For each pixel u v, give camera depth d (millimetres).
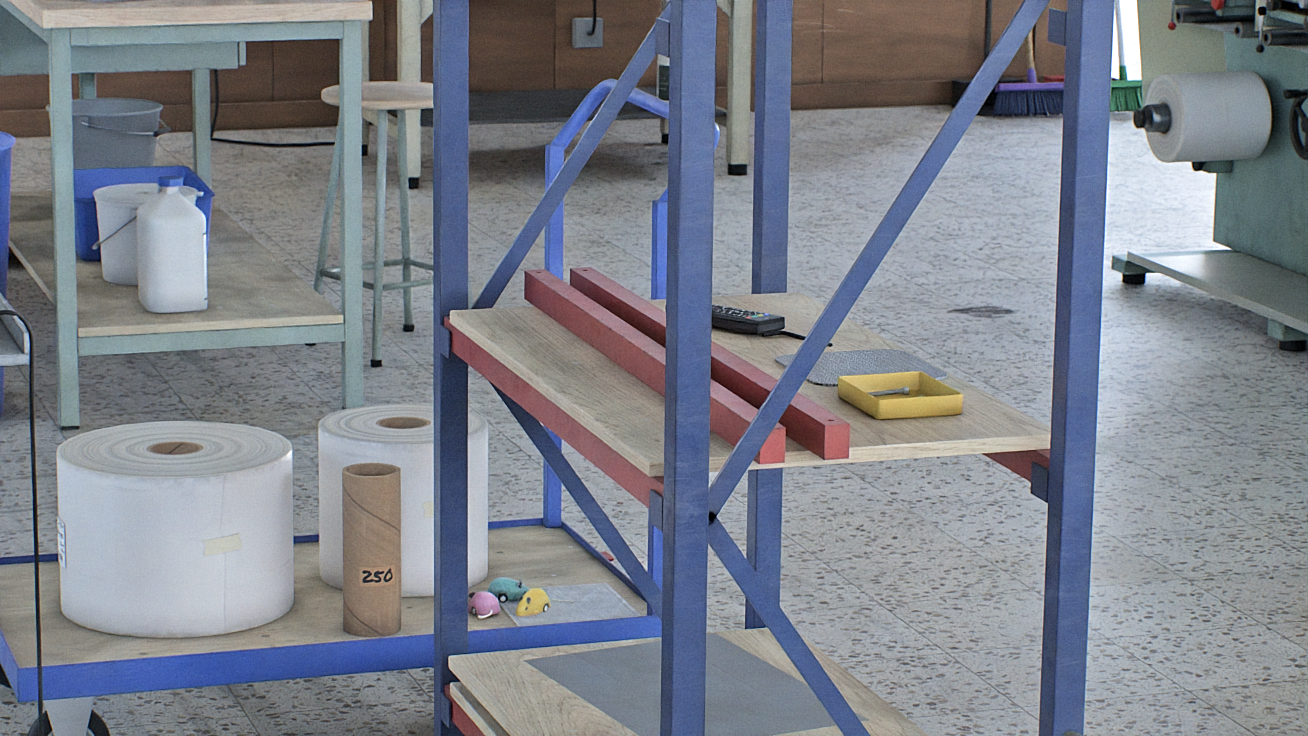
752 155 10922
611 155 10884
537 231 4573
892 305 8562
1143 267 8859
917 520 6521
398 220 9669
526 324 4404
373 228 9538
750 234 9522
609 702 4402
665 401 3631
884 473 6877
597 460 3900
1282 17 7903
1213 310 8554
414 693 5436
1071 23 3678
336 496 5293
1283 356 8026
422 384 7616
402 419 5399
